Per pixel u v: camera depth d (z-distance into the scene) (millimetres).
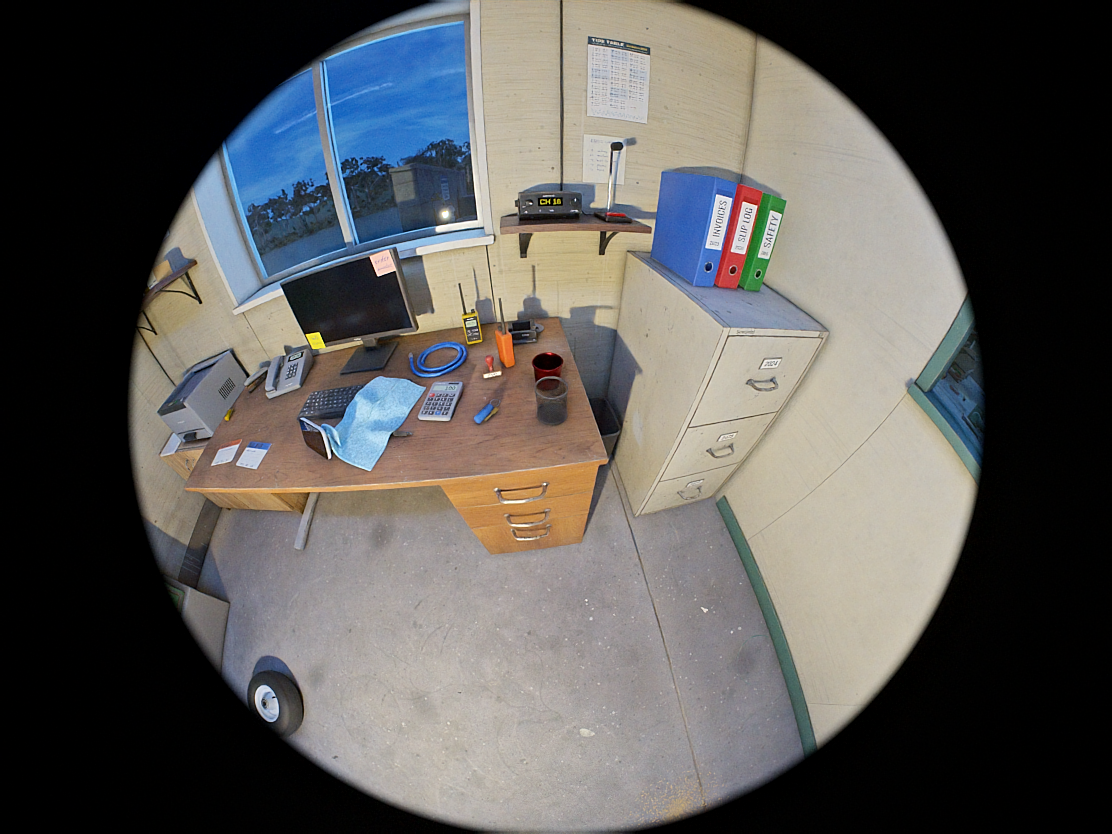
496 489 698
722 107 545
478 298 1021
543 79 490
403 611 931
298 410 756
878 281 395
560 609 984
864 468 512
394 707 627
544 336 1020
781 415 854
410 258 849
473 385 827
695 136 643
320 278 674
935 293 244
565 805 387
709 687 695
